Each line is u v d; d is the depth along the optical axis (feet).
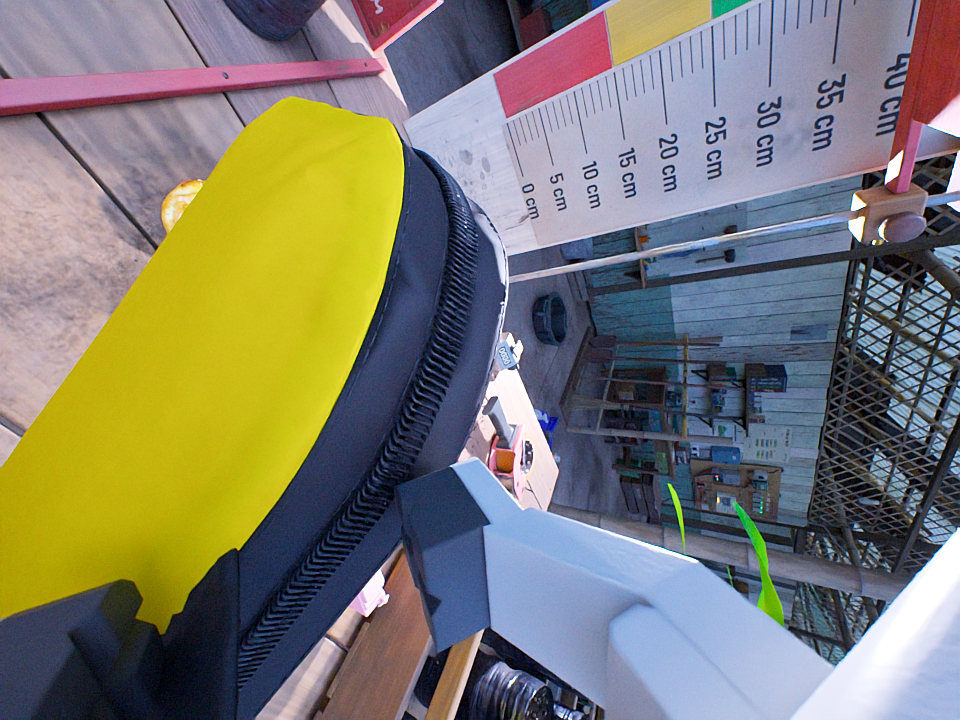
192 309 0.233
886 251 8.857
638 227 10.412
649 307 12.386
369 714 1.219
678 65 1.302
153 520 0.180
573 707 2.040
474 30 7.541
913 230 1.124
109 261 0.930
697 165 1.461
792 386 12.000
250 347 0.187
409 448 0.198
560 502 10.366
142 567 0.174
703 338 11.935
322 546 0.181
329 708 1.281
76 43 0.899
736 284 10.762
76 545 0.199
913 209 1.165
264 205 0.243
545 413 6.170
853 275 16.074
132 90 0.945
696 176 1.485
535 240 1.970
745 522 0.937
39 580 0.205
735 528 20.386
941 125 0.936
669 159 1.488
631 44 1.319
